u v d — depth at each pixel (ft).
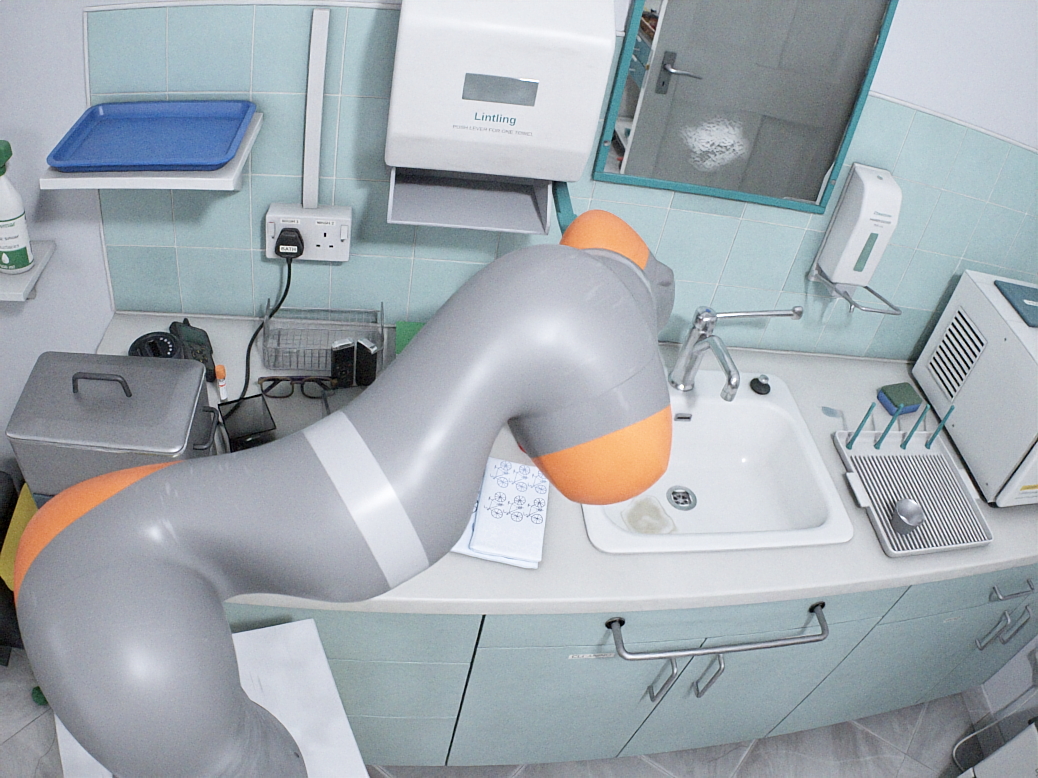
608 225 3.086
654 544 3.758
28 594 1.415
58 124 3.530
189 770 1.454
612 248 3.048
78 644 1.329
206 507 1.617
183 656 1.435
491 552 3.539
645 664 4.202
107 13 3.157
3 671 4.927
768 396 4.812
